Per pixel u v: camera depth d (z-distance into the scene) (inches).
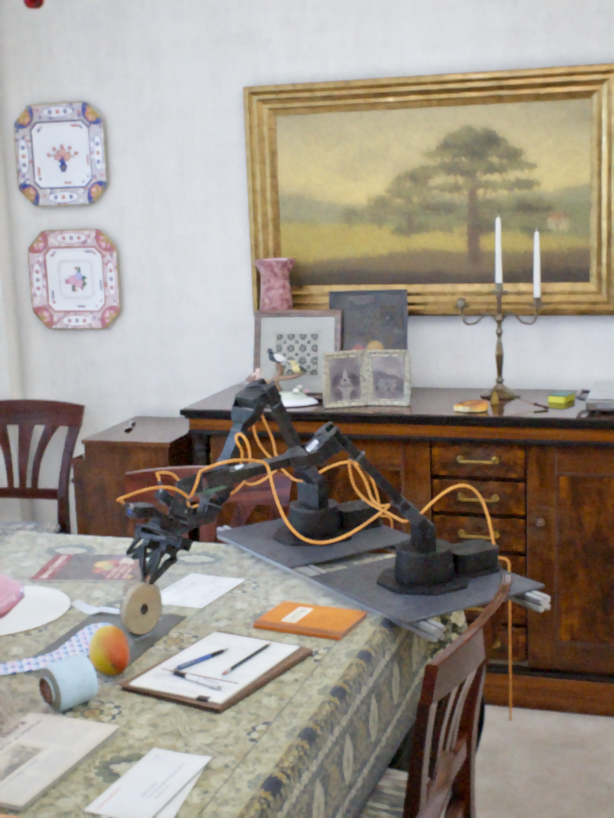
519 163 162.11
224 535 126.57
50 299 187.97
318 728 84.70
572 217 161.26
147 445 167.73
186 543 101.14
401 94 164.49
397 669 104.68
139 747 82.73
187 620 106.38
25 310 190.28
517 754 143.95
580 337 164.65
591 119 158.13
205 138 176.01
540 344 166.48
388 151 167.24
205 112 175.30
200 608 109.25
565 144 159.85
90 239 183.68
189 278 180.74
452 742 94.64
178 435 171.10
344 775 90.04
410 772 85.95
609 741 146.31
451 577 109.18
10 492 185.99
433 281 168.58
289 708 87.84
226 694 89.07
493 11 160.48
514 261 164.66
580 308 161.59
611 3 155.82
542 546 152.71
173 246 180.61
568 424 147.04
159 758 80.68
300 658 96.07
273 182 172.81
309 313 166.14
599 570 151.26
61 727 85.13
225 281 179.06
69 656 98.50
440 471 155.13
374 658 97.68
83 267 185.52
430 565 107.29
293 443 121.73
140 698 90.61
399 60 165.42
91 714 88.19
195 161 177.12
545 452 150.43
